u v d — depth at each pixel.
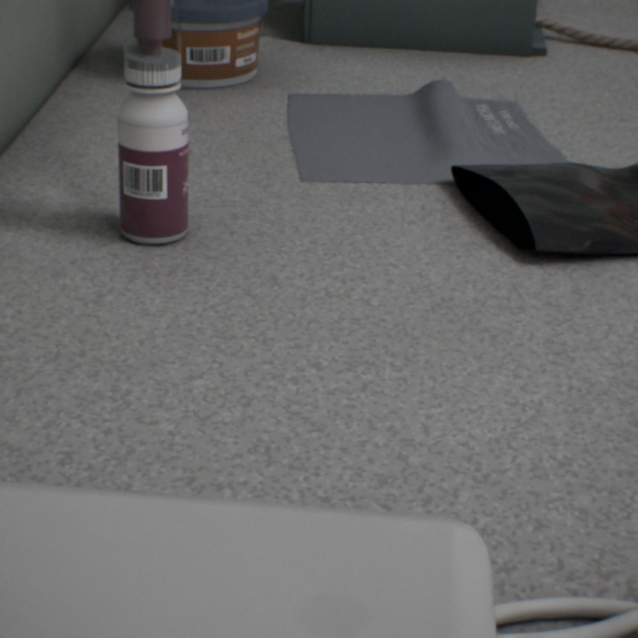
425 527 0.280
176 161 0.614
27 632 0.246
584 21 1.032
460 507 0.450
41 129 0.766
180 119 0.609
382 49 0.941
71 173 0.707
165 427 0.487
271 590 0.260
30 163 0.717
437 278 0.609
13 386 0.509
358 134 0.778
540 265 0.626
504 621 0.394
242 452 0.474
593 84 0.886
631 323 0.576
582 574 0.420
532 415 0.505
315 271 0.611
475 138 0.768
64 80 0.850
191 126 0.781
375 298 0.588
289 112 0.808
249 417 0.496
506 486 0.462
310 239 0.643
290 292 0.590
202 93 0.836
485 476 0.467
